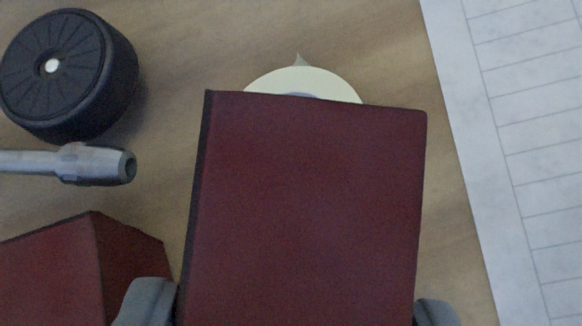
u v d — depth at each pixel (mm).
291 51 295
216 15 314
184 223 284
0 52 348
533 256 237
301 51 294
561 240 236
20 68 296
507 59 263
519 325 231
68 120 281
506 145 253
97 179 260
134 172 265
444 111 265
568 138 247
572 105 250
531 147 250
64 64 292
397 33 282
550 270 234
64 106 281
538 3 267
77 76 284
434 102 267
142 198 294
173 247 282
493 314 236
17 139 326
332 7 296
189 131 298
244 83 297
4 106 293
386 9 287
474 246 245
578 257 233
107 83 282
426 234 252
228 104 162
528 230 241
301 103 162
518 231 241
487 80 263
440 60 272
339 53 287
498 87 261
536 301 232
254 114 162
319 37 293
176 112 303
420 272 248
